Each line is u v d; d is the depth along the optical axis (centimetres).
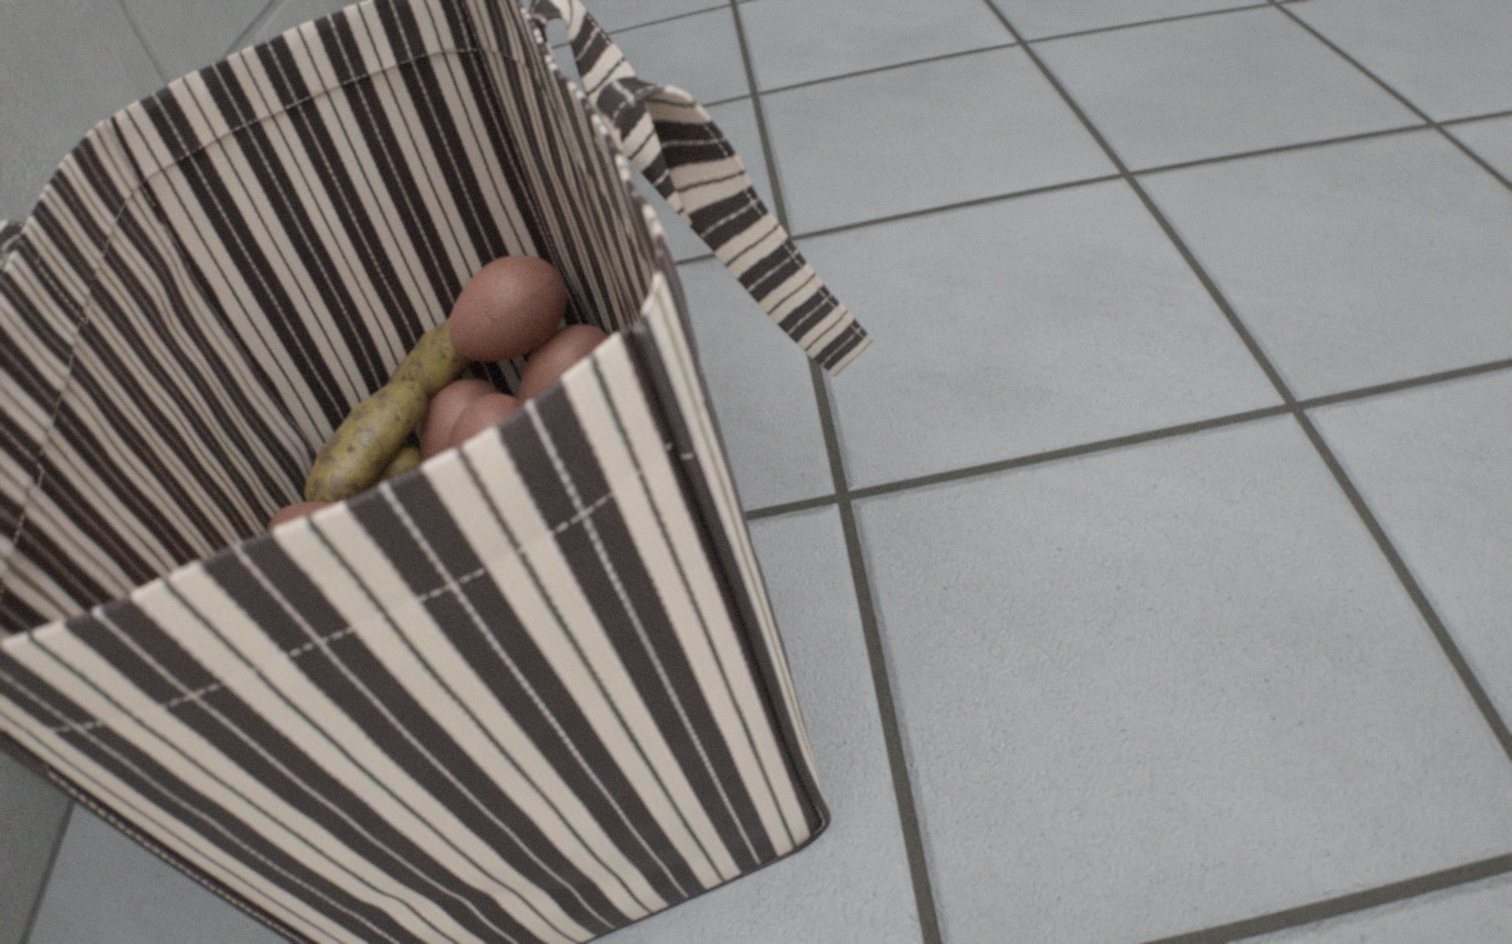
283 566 21.6
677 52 114.8
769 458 64.4
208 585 21.1
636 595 28.0
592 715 30.7
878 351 69.5
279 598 22.2
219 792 26.7
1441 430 54.7
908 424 64.0
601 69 43.2
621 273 43.5
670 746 34.0
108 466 38.4
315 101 52.4
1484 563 48.1
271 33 100.3
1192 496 55.4
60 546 32.9
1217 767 44.3
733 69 107.9
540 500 23.7
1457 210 68.2
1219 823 42.4
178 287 52.7
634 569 27.4
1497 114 76.1
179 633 21.6
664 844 39.1
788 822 43.1
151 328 48.2
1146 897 41.0
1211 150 79.4
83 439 37.1
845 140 91.5
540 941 41.6
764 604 34.5
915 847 44.9
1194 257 70.1
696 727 34.0
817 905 44.0
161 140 49.3
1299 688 46.0
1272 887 39.9
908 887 43.7
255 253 56.0
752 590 32.5
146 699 22.8
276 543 21.1
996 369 65.9
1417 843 39.5
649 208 26.9
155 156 49.5
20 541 30.6
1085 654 50.0
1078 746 46.6
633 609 28.3
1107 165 80.5
